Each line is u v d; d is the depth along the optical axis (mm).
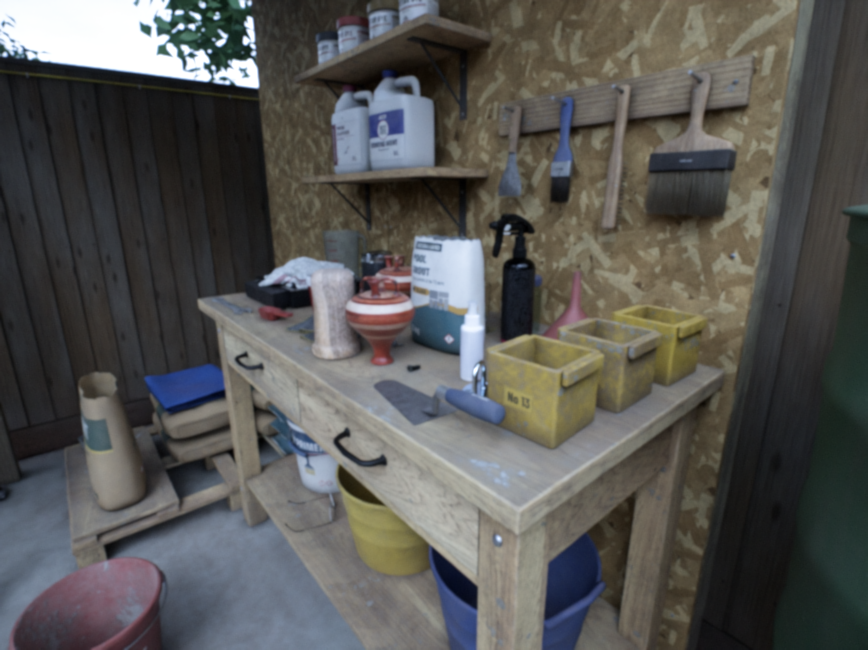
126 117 2163
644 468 821
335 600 1156
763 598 1027
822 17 784
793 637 521
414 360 942
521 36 1101
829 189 822
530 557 587
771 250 854
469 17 1214
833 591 441
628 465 771
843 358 457
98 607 1204
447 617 950
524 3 1078
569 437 633
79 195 2103
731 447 943
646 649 1012
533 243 1184
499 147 1214
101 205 2165
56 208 2057
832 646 445
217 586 1447
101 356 2285
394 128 1263
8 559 1545
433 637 1056
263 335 1118
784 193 873
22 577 1471
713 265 865
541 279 1092
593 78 982
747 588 1053
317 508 1503
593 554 982
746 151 791
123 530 1559
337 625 1314
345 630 1298
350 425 878
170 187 2338
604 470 610
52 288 2103
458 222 1386
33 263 2043
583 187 1046
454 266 925
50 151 2004
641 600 996
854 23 756
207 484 1968
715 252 858
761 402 965
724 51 789
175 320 2474
